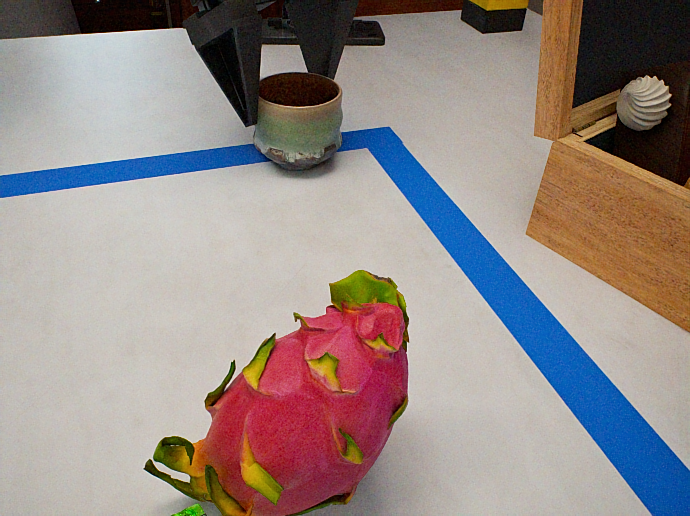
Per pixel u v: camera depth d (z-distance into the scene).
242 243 0.439
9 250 0.420
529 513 0.284
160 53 0.730
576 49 0.389
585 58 0.426
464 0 0.873
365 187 0.508
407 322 0.259
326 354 0.239
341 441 0.234
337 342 0.245
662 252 0.380
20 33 1.453
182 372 0.341
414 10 2.266
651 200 0.373
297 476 0.235
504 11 0.835
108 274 0.405
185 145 0.551
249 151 0.547
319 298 0.396
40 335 0.359
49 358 0.345
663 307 0.394
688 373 0.359
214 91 0.649
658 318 0.396
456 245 0.448
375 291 0.262
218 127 0.583
